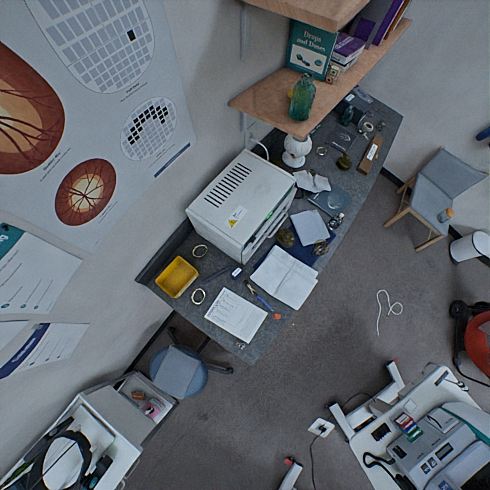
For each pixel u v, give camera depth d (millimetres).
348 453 1416
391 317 1779
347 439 1423
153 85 399
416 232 2011
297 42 613
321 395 1600
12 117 235
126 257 763
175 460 1396
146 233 789
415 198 1581
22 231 331
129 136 455
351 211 1111
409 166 1843
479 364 1474
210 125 693
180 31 340
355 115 1223
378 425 926
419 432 864
